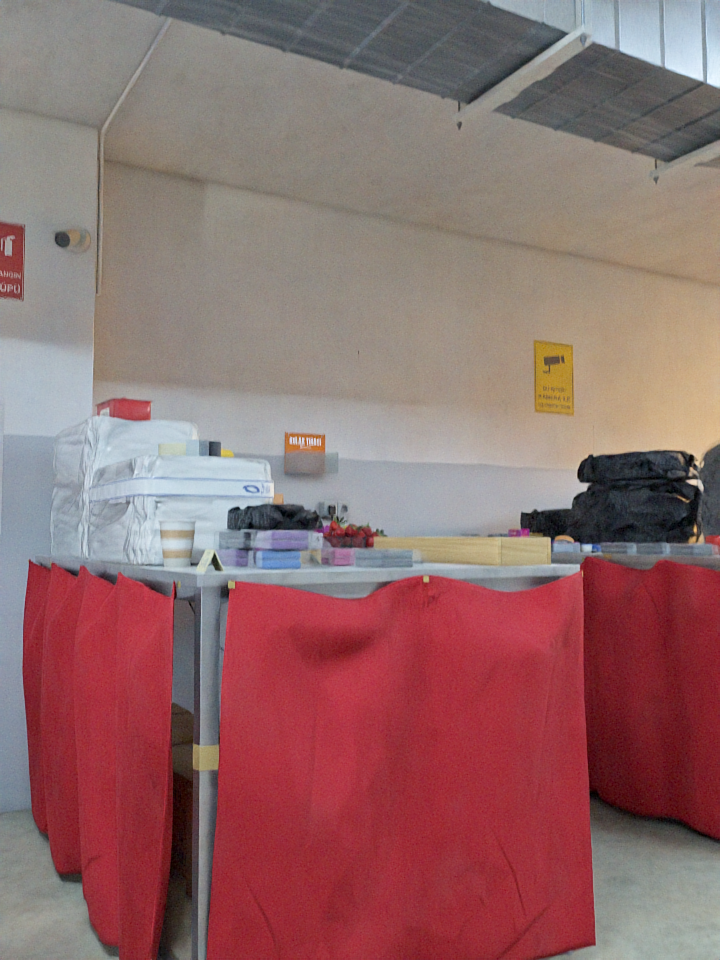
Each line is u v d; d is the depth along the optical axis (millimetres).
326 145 3775
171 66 3134
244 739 1735
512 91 2468
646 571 3194
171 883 2211
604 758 3283
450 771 1973
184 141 3734
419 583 1975
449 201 4413
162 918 1753
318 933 1782
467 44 2288
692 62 2458
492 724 1998
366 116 3513
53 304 3482
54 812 2631
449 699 1977
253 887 1733
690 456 4016
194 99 3373
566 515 4321
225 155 3873
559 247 5124
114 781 2147
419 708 1966
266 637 1767
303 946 1769
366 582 1951
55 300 3487
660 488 3992
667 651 3078
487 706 1995
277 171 4045
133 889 1926
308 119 3538
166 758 1809
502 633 2039
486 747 1994
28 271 3443
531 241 5018
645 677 3132
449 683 1978
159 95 3342
